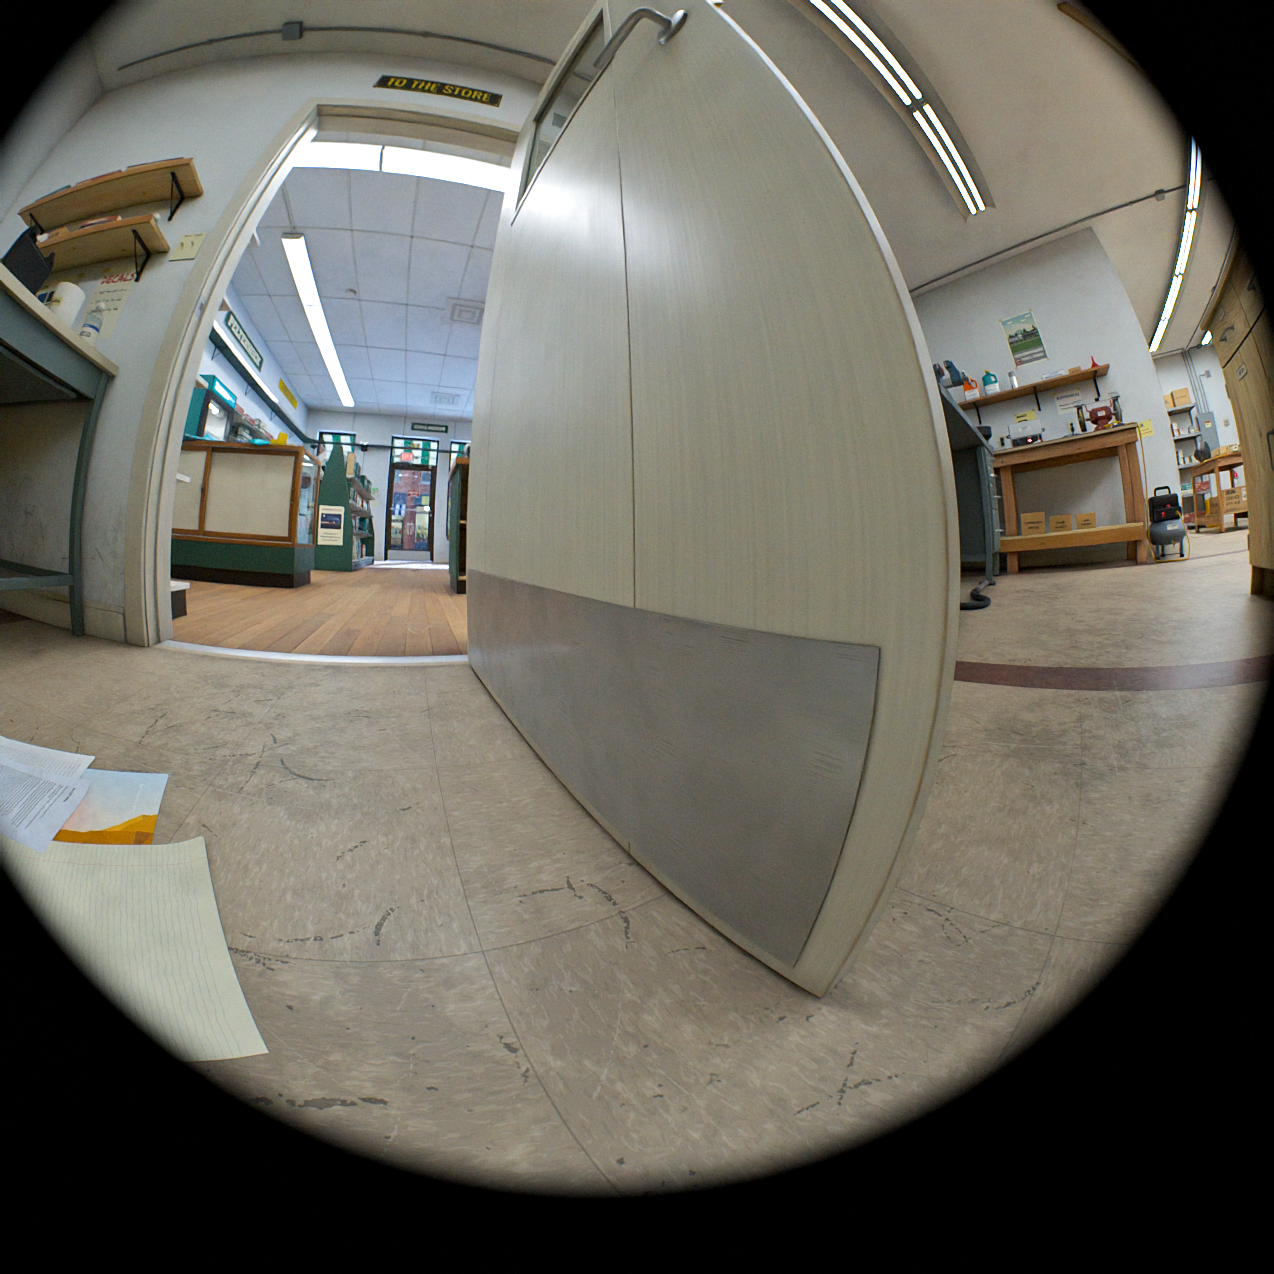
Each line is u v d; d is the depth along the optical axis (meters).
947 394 1.128
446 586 2.896
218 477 1.784
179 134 0.465
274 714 0.453
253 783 0.267
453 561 2.555
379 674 0.760
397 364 5.440
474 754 0.468
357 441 7.283
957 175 1.252
